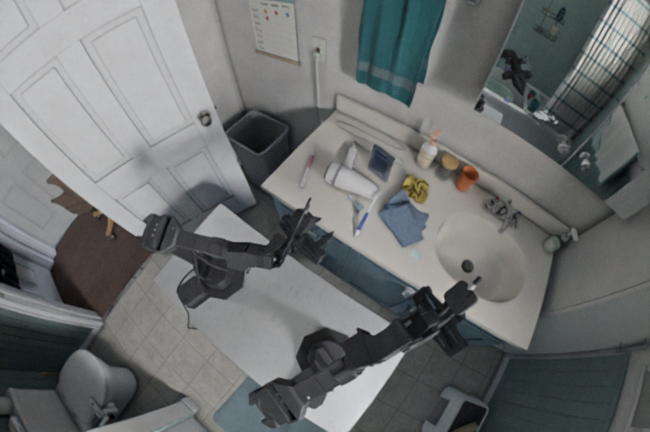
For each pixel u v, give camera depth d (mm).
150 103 864
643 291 336
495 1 465
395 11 601
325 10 809
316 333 860
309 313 903
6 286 685
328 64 1027
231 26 1137
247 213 1877
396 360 813
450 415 1043
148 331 1429
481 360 1342
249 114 1636
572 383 654
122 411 1109
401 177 1017
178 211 1468
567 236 740
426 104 899
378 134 1128
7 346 626
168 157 1125
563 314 657
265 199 1933
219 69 1367
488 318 741
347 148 1087
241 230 1061
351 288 1619
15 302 693
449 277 821
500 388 1129
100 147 837
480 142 863
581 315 587
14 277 953
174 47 751
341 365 398
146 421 767
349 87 1067
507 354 1311
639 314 373
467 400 1059
